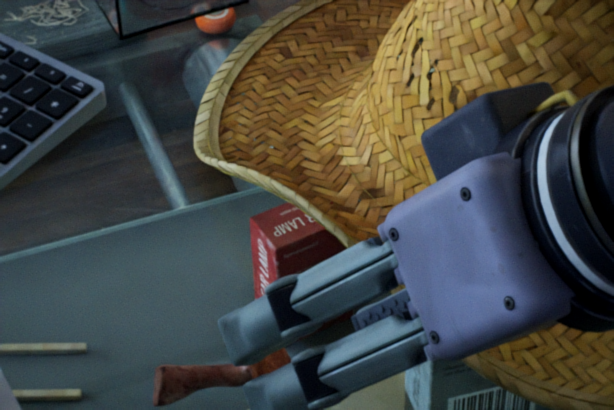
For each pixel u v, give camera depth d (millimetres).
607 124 413
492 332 447
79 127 764
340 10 825
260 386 552
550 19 622
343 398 516
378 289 495
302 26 816
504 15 631
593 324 449
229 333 560
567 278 437
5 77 776
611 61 619
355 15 821
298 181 720
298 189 713
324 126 751
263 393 551
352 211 700
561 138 433
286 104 767
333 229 640
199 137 749
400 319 492
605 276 429
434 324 464
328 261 509
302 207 656
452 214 448
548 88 482
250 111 765
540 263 436
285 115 761
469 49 645
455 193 446
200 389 627
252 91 776
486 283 443
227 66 792
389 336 489
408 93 679
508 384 620
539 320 436
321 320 516
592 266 432
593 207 425
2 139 743
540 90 479
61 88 770
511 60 633
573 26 619
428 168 678
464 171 444
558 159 430
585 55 621
